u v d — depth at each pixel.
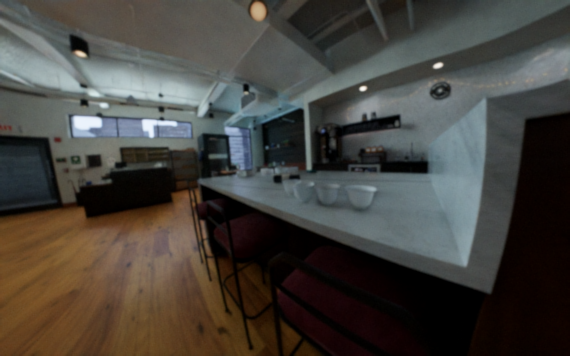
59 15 1.097
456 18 1.416
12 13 1.312
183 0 1.167
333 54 2.784
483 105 0.125
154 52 2.441
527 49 1.382
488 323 0.135
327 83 2.990
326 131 3.396
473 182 0.154
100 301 0.790
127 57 1.757
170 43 1.691
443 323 0.247
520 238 0.116
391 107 2.705
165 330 0.674
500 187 0.120
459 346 0.169
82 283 0.917
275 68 2.564
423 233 0.234
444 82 2.018
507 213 0.117
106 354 0.535
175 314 0.781
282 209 0.419
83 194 2.375
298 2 1.570
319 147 3.873
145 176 3.178
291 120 6.340
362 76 2.456
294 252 0.848
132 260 1.277
